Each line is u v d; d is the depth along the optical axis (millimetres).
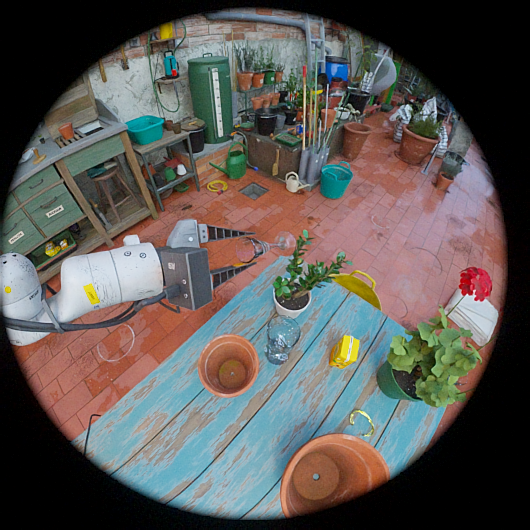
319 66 3351
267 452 477
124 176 2103
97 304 244
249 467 458
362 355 616
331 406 537
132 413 522
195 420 519
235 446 485
